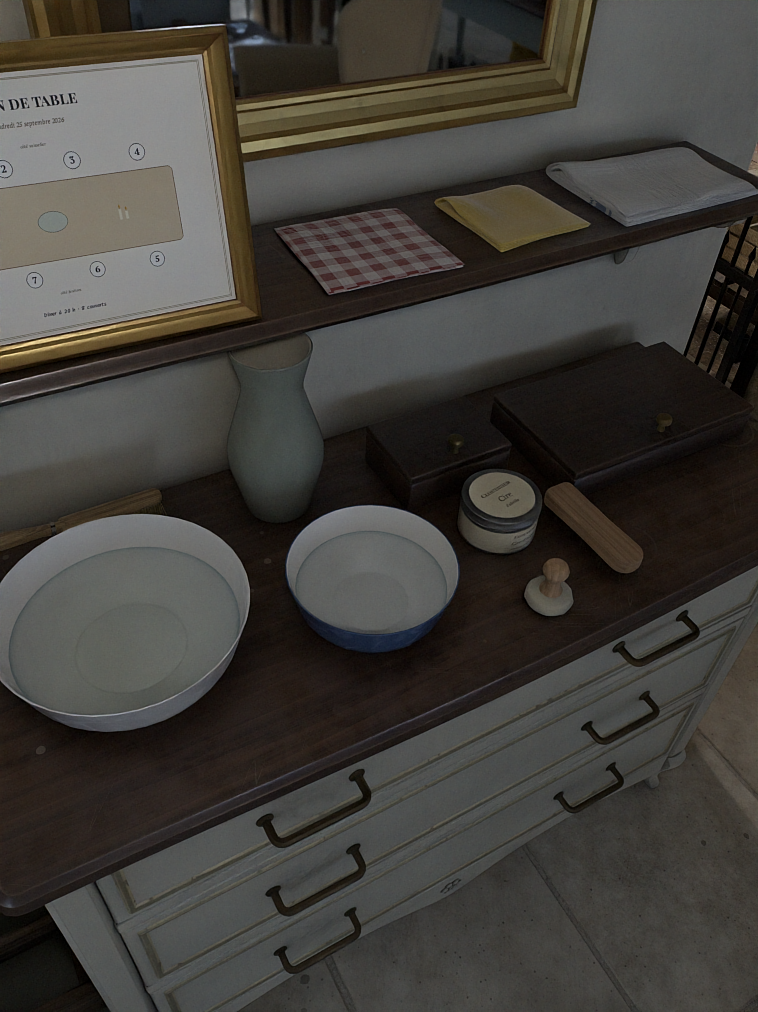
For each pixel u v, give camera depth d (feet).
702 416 4.049
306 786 3.142
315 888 3.849
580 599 3.404
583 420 3.982
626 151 3.913
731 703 6.416
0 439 3.247
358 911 4.357
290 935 4.080
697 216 3.412
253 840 3.211
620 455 3.807
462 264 2.993
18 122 2.145
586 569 3.525
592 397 4.120
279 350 3.318
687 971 5.029
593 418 3.997
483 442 3.777
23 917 4.941
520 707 3.689
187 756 2.823
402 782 3.572
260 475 3.354
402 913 4.760
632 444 3.868
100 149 2.260
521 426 3.973
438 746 3.516
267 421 3.238
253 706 2.974
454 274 2.959
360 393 4.055
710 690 4.959
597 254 3.200
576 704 4.012
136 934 3.225
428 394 4.301
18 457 3.338
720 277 9.821
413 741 3.360
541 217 3.277
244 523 3.627
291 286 2.847
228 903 3.470
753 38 3.858
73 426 3.373
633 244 3.270
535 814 4.820
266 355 3.326
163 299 2.544
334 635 2.950
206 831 2.977
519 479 3.614
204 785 2.751
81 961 3.166
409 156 3.350
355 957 5.000
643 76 3.681
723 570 3.570
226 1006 4.276
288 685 3.044
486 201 3.368
